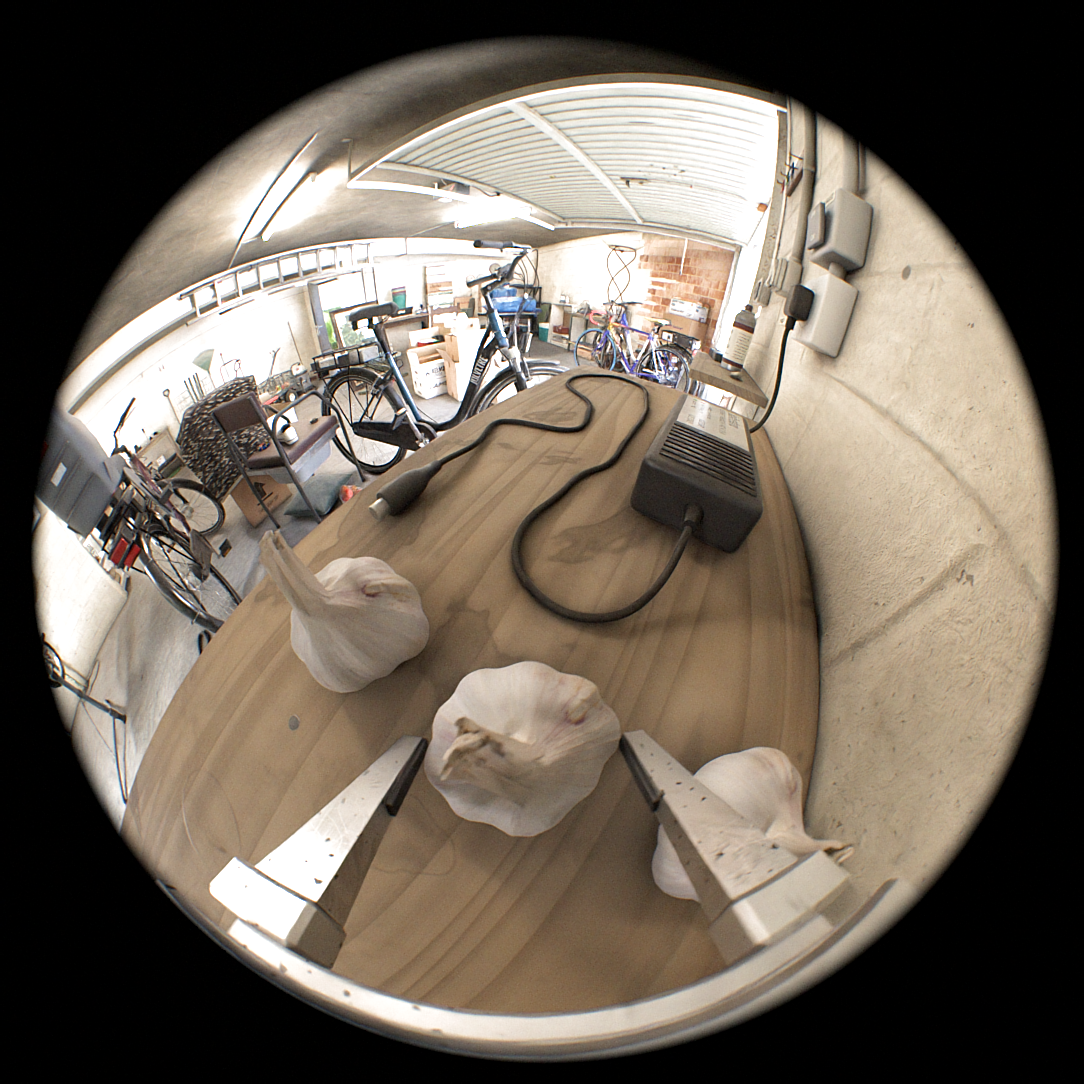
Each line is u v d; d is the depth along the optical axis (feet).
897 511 0.253
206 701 0.229
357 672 0.263
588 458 0.729
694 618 0.433
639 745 0.235
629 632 0.415
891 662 0.194
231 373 7.851
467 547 0.509
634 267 8.883
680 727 0.318
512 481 0.644
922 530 0.187
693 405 0.712
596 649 0.396
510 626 0.414
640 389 1.215
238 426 2.513
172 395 4.831
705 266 6.274
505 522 0.555
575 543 0.529
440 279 12.377
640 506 0.551
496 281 2.693
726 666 0.375
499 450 0.734
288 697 0.290
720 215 2.983
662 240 6.870
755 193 1.483
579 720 0.217
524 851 0.212
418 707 0.323
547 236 10.227
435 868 0.182
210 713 0.219
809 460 0.640
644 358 8.147
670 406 1.094
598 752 0.212
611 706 0.341
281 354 10.275
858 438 0.390
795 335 0.604
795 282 0.689
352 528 0.526
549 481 0.650
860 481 0.377
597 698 0.248
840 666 0.306
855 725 0.210
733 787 0.171
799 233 0.476
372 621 0.273
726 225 3.365
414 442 4.582
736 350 1.406
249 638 0.333
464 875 0.181
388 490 0.509
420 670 0.357
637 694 0.352
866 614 0.287
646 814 0.242
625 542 0.537
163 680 1.673
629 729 0.320
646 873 0.185
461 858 0.197
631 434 0.820
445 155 1.614
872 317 0.251
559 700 0.225
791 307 0.496
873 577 0.293
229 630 0.331
